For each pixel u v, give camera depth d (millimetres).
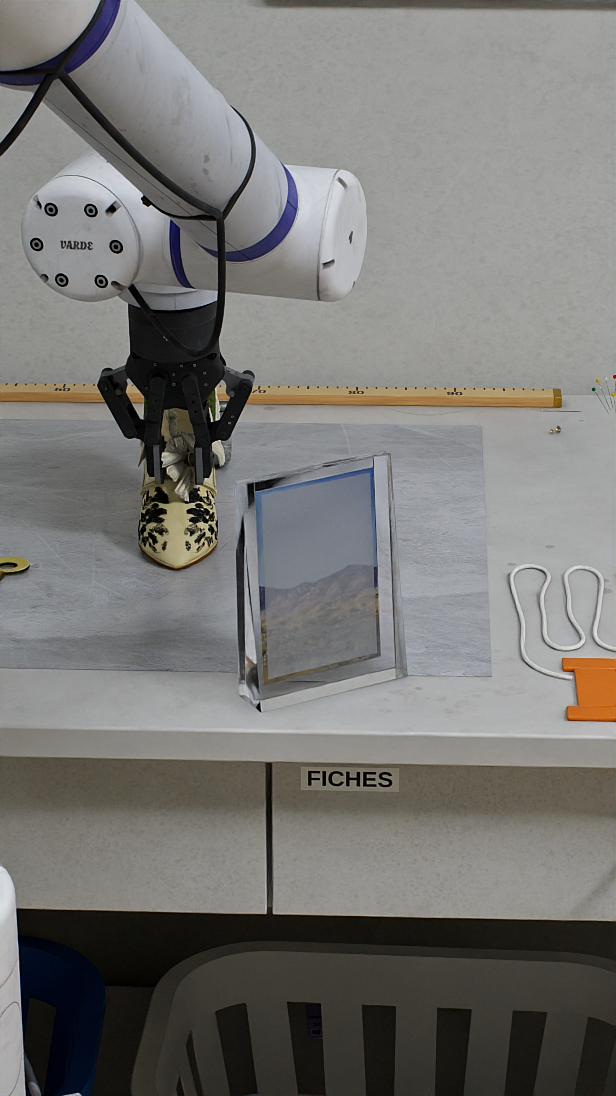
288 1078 2706
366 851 2106
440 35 2659
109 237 2052
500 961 2667
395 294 2757
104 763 2088
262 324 2774
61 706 2077
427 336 2771
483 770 2077
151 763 2086
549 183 2708
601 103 2676
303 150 2706
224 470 2560
